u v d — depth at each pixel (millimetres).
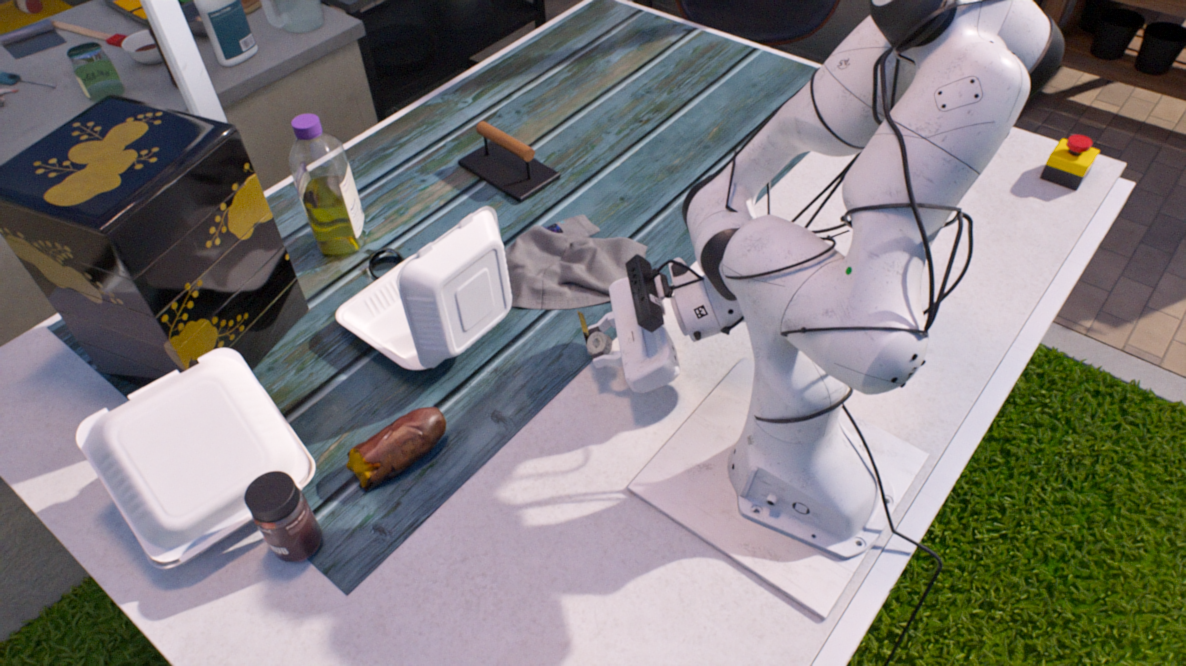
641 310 1150
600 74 1921
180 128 1146
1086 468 2203
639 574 1076
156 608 1069
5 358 1376
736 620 1031
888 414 1237
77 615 2032
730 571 1075
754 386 1028
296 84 2129
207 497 1054
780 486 1073
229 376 1105
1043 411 2353
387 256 1513
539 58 1980
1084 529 2085
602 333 1253
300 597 1071
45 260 1132
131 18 2227
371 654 1018
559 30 2070
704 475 1165
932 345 1326
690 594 1055
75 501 1183
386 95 2552
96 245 1042
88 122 1163
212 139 1132
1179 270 2725
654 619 1035
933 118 809
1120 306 2625
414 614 1050
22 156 1111
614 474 1181
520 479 1181
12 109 1933
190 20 2166
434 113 1832
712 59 1949
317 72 2161
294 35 2137
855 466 1065
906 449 1184
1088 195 1566
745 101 1822
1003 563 2052
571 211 1583
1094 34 3168
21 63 2078
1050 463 2233
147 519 1039
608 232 1538
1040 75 880
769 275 906
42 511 1174
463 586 1073
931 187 821
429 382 1305
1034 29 859
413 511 1148
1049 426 2303
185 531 1047
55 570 2023
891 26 854
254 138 2104
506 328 1379
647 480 1163
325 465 1205
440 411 1206
